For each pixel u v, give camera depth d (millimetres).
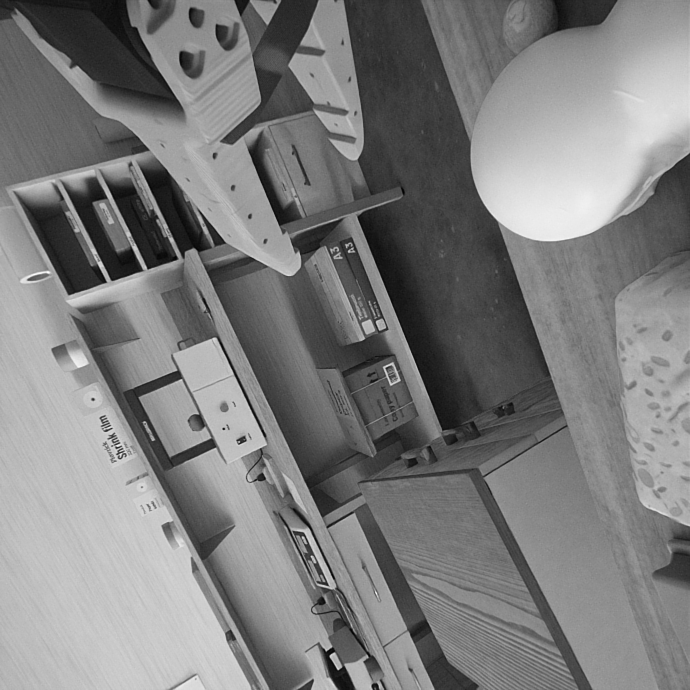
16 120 2071
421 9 1558
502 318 1879
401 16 1647
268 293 2488
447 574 1163
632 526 356
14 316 2088
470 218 1788
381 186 2210
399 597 2821
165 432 2325
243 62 103
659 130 183
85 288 2173
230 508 2449
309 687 2577
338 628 2526
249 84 108
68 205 1835
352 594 2002
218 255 1795
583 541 874
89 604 2227
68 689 2205
